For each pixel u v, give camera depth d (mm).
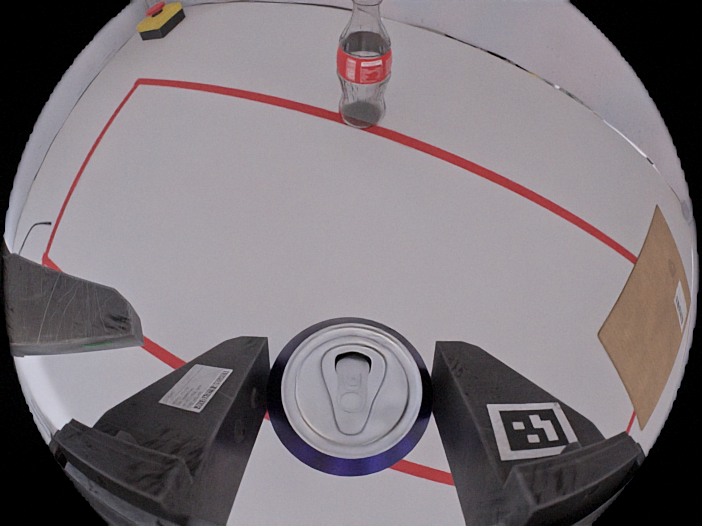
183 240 328
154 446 59
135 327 90
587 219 335
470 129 356
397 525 269
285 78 372
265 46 387
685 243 333
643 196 346
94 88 392
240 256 325
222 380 89
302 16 403
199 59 387
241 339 118
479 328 310
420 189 339
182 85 375
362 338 113
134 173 347
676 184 331
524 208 336
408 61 379
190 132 357
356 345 113
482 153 350
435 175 343
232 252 326
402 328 311
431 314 313
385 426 99
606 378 296
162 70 386
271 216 333
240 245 327
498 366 100
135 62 397
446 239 328
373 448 96
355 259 324
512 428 69
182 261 324
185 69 383
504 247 327
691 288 316
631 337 301
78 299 78
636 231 334
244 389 91
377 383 107
